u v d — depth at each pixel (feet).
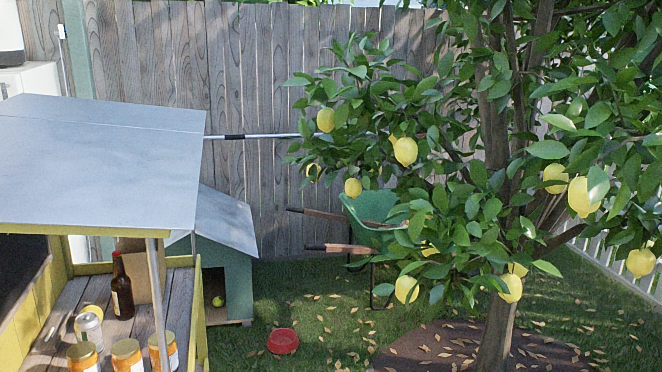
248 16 9.468
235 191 10.679
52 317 4.931
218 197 10.154
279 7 9.546
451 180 5.738
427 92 4.620
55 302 5.251
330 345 8.683
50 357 4.422
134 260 5.056
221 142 10.226
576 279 11.135
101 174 3.110
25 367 4.290
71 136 3.816
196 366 6.493
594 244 11.739
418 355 8.480
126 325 4.903
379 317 9.454
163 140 4.101
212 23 9.367
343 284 10.665
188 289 5.570
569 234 5.863
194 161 3.667
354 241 11.864
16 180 2.811
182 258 6.008
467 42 10.026
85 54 8.785
